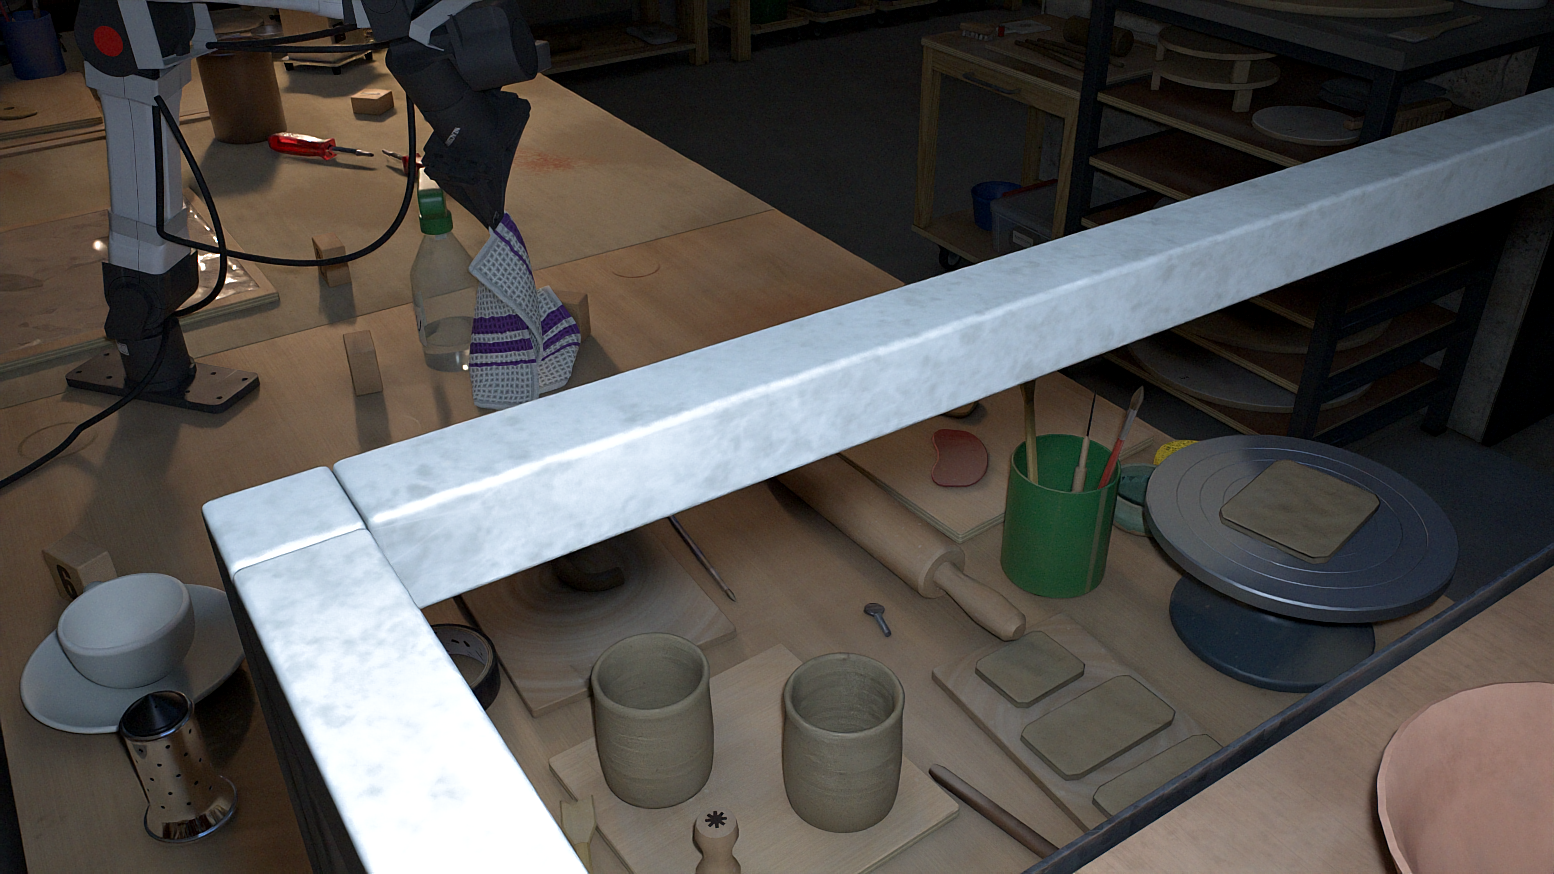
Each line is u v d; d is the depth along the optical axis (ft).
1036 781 2.783
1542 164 1.398
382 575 0.715
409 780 0.585
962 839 2.664
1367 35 6.619
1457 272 7.998
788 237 5.368
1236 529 2.979
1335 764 1.647
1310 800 1.596
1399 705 1.737
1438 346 8.164
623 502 0.866
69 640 2.978
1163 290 1.105
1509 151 1.342
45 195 5.838
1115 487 3.203
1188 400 8.422
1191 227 1.133
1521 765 1.472
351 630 0.675
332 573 0.716
